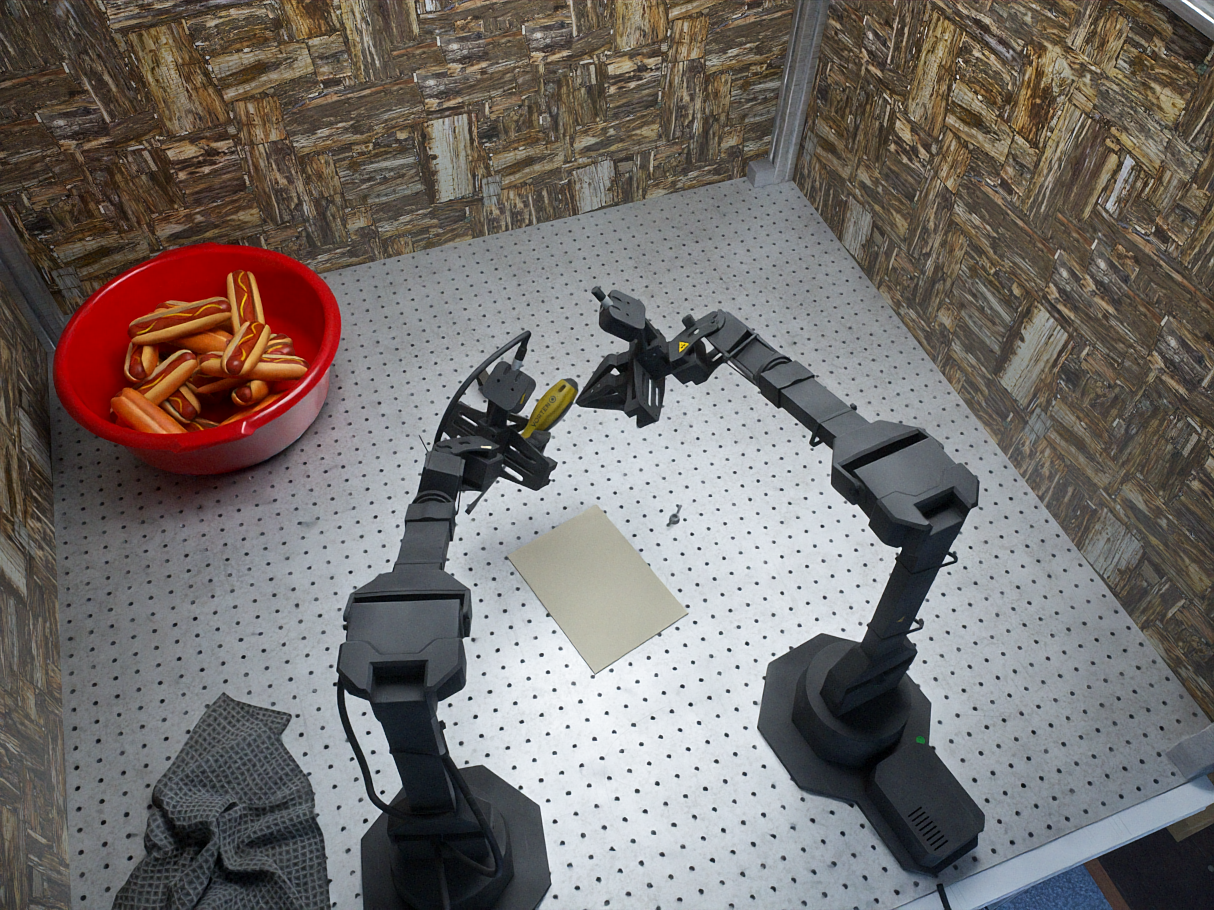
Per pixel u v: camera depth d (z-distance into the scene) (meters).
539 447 1.178
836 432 0.947
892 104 1.485
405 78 1.451
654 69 1.594
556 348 1.573
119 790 1.136
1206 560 1.148
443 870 0.938
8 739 1.025
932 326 1.543
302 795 1.130
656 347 1.128
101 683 1.215
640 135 1.686
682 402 1.508
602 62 1.550
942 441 1.471
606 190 1.753
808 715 1.141
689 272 1.686
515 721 1.195
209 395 1.460
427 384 1.521
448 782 0.888
